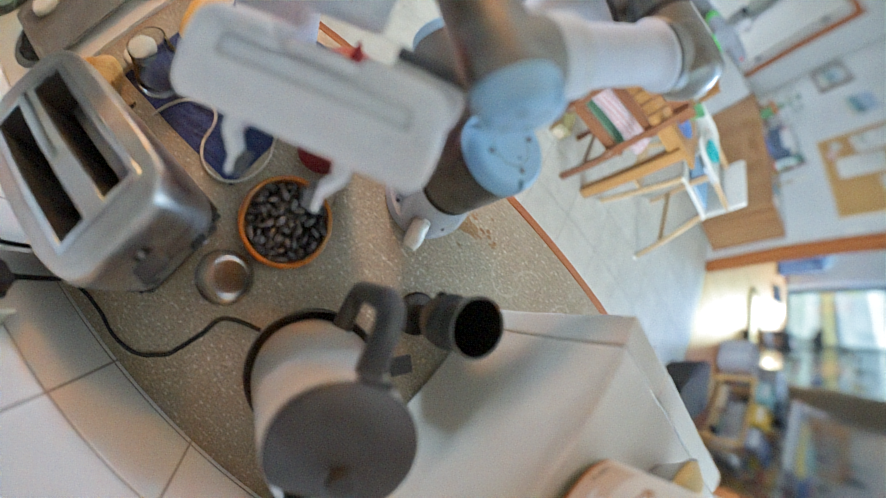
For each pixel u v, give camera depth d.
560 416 0.165
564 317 0.252
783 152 0.781
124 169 0.325
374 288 0.274
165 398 0.359
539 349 0.250
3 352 0.200
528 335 0.282
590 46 0.147
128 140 0.266
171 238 0.307
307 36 0.437
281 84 0.210
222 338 0.392
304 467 0.169
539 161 0.268
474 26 0.176
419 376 0.388
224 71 0.214
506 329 0.326
